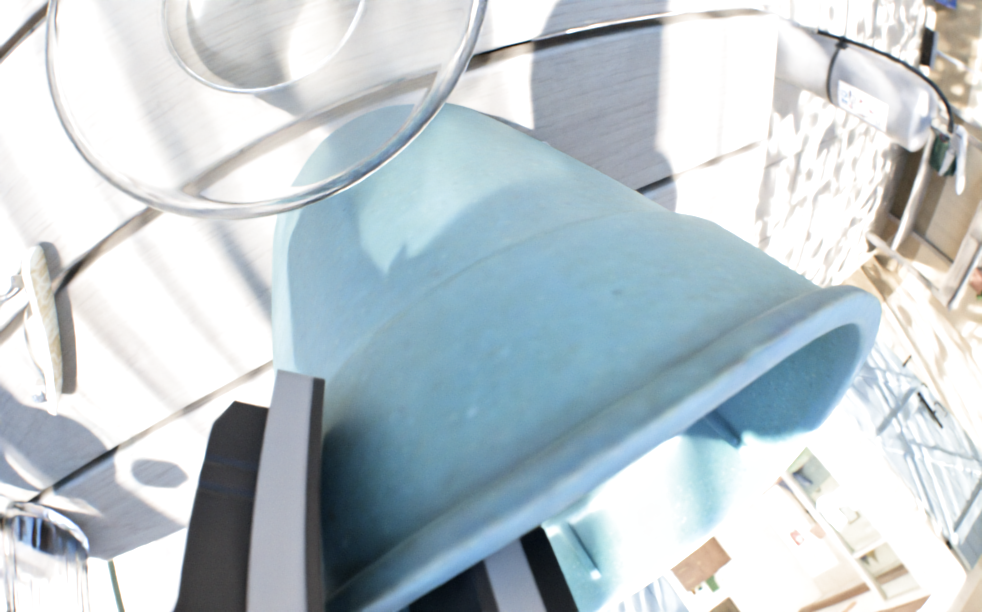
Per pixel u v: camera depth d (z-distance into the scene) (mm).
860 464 2192
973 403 2011
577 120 205
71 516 188
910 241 2629
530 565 50
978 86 1482
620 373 51
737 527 6664
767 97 252
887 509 1963
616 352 53
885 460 2014
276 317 117
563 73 186
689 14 206
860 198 2240
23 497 156
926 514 1709
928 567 1623
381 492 53
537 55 175
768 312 50
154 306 159
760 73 235
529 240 73
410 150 119
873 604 3133
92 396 161
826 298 52
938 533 1603
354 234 98
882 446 2026
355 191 112
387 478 54
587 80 193
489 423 52
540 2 159
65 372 146
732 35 208
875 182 2241
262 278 180
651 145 235
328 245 103
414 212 93
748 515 6752
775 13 1037
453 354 60
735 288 60
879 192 2372
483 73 171
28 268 101
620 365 52
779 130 1471
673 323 55
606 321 57
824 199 1983
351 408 64
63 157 102
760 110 256
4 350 118
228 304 179
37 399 128
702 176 270
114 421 176
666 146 241
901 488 1875
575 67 186
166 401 188
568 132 207
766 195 1685
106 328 150
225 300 177
